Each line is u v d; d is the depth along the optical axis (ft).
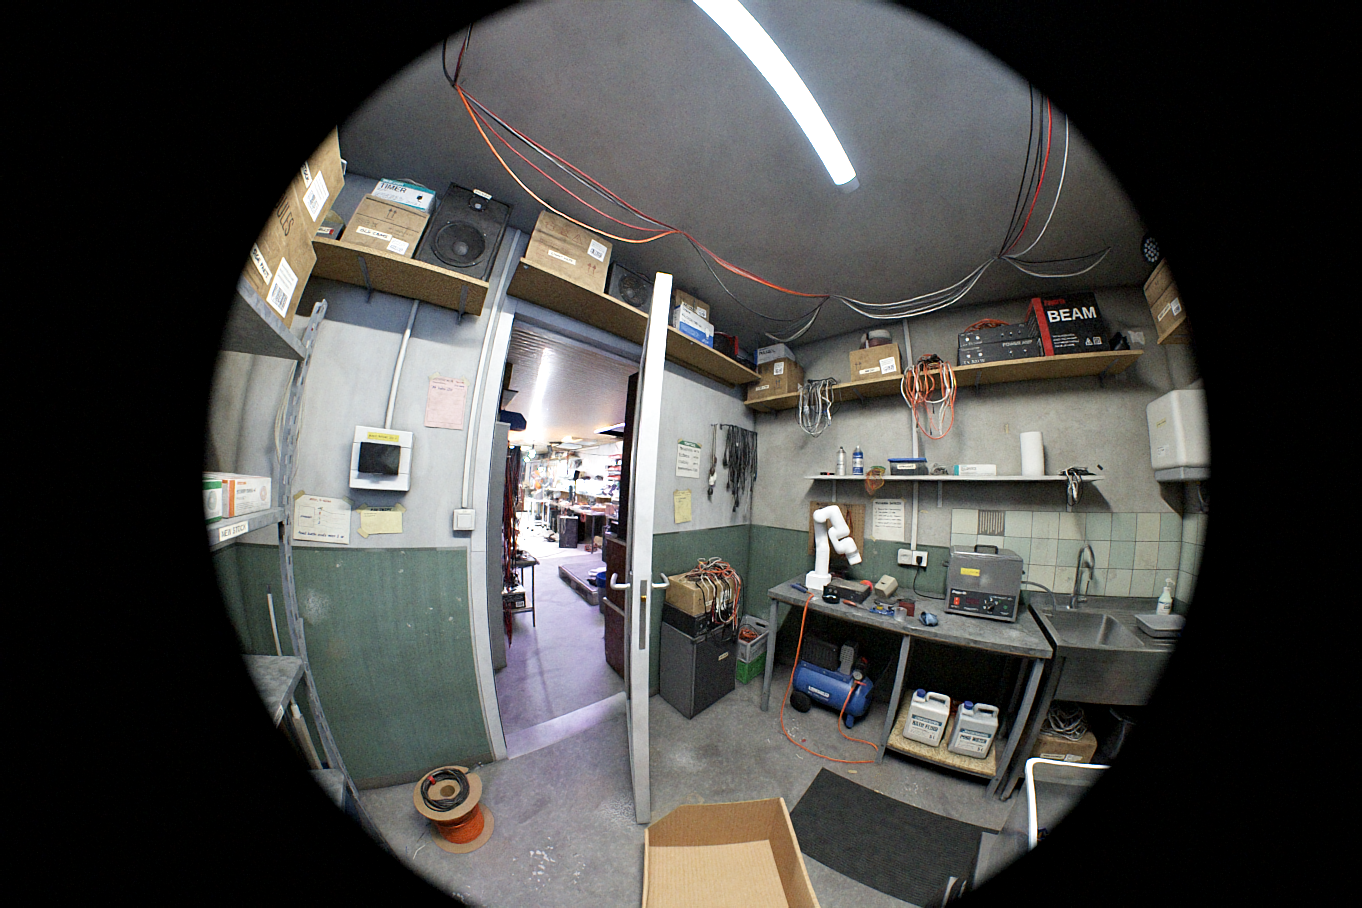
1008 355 3.530
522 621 7.853
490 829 1.917
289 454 1.219
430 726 2.532
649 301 4.532
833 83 1.591
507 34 0.947
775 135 2.283
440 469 3.080
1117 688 1.434
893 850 1.858
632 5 0.939
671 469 5.949
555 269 3.328
